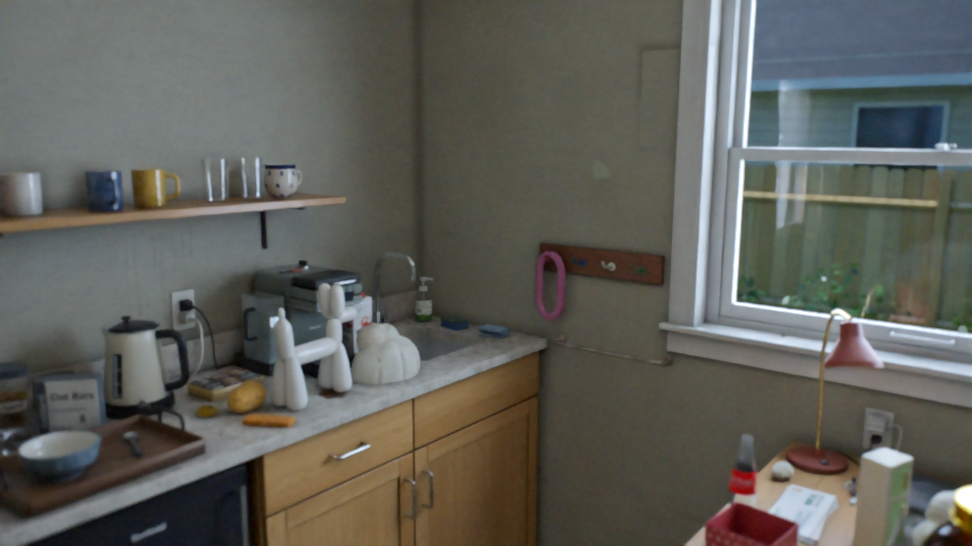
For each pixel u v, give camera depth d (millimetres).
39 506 1424
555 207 2616
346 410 1987
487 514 2574
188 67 2190
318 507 1966
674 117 2313
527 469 2735
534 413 2721
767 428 2265
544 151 2614
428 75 2885
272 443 1804
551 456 2769
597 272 2528
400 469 2196
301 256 2581
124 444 1738
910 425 2027
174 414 1760
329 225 2661
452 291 2956
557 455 2752
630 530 2605
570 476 2729
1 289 1874
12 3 1824
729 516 1656
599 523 2679
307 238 2592
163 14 2116
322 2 2533
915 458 2030
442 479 2364
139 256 2139
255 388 1964
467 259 2888
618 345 2537
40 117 1900
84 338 2045
